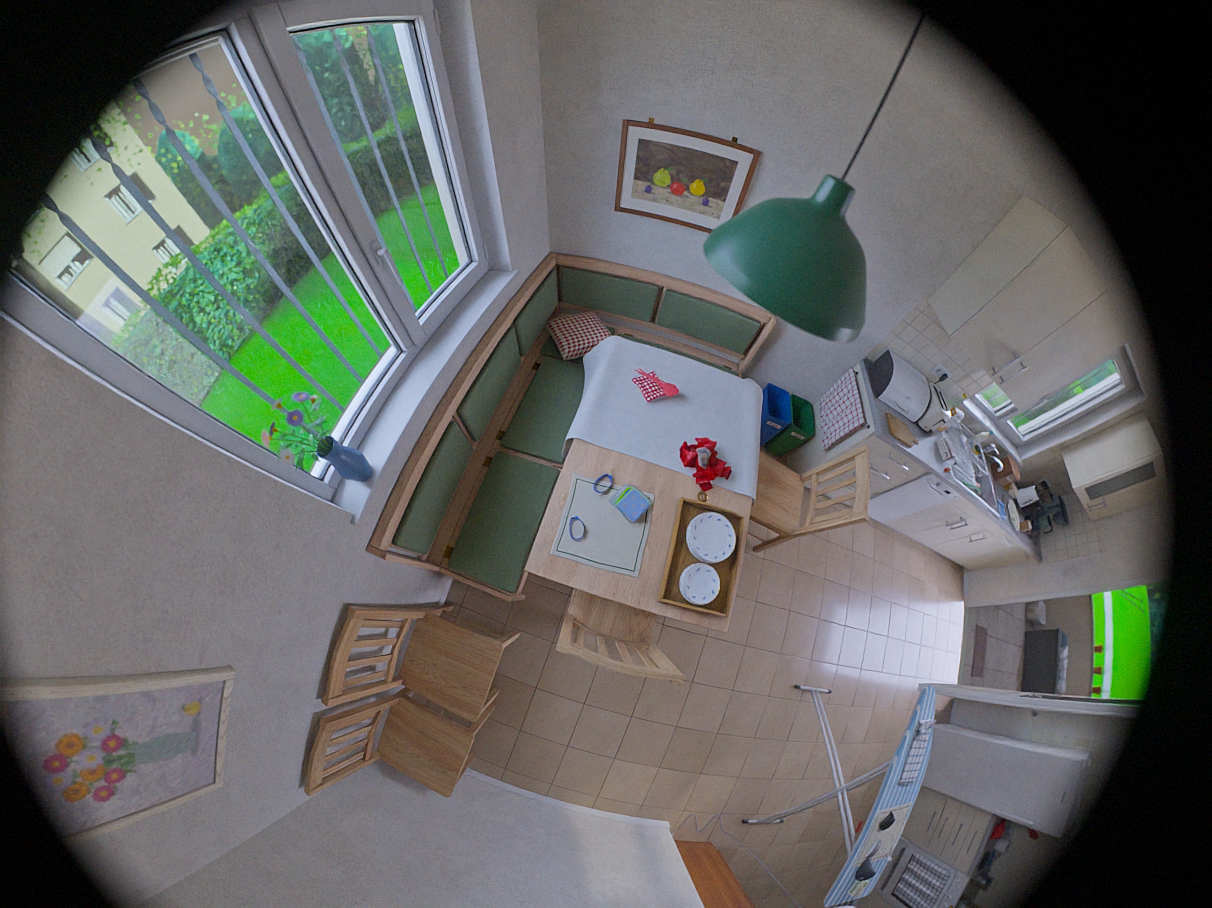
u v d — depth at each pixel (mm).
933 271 564
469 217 854
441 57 280
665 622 1667
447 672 1185
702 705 1498
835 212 218
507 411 1614
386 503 973
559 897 623
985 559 1257
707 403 1247
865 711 1357
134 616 200
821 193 211
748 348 1596
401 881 499
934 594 1579
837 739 1319
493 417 1603
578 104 621
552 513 1102
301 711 664
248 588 476
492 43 286
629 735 1459
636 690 1547
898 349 1008
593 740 1455
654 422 1214
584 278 1496
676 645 1622
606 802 1314
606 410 1230
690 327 1572
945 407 910
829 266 254
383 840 649
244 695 450
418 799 976
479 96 434
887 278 751
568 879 732
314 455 603
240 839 295
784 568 1739
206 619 362
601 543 1066
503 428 1580
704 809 1257
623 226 1169
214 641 379
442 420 1067
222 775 311
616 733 1466
